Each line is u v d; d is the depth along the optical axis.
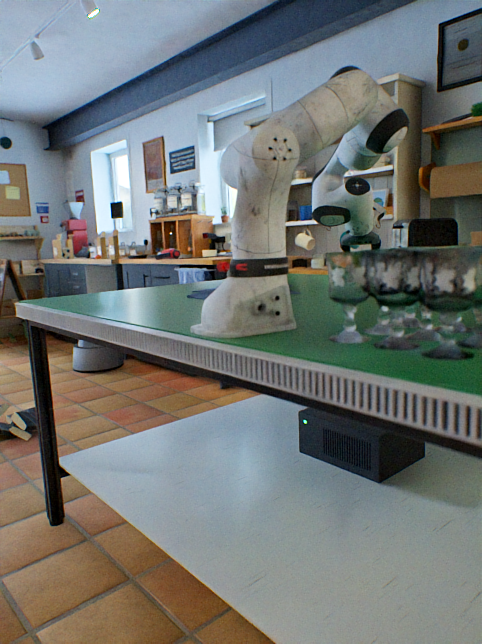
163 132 4.508
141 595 1.484
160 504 1.531
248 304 0.961
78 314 1.367
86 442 2.656
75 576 1.582
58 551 1.719
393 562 1.216
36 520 1.917
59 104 5.197
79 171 5.894
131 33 3.590
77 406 3.261
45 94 4.918
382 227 2.944
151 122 4.630
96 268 4.897
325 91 0.995
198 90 3.909
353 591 1.123
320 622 1.037
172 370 4.075
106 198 5.772
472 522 1.369
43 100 5.095
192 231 3.993
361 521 1.395
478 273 0.745
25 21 3.485
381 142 1.097
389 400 0.613
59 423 2.961
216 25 3.423
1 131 5.718
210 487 1.623
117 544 1.741
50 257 6.211
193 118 4.147
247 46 3.380
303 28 3.014
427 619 1.034
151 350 1.047
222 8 3.204
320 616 1.053
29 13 3.373
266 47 3.254
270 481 1.645
